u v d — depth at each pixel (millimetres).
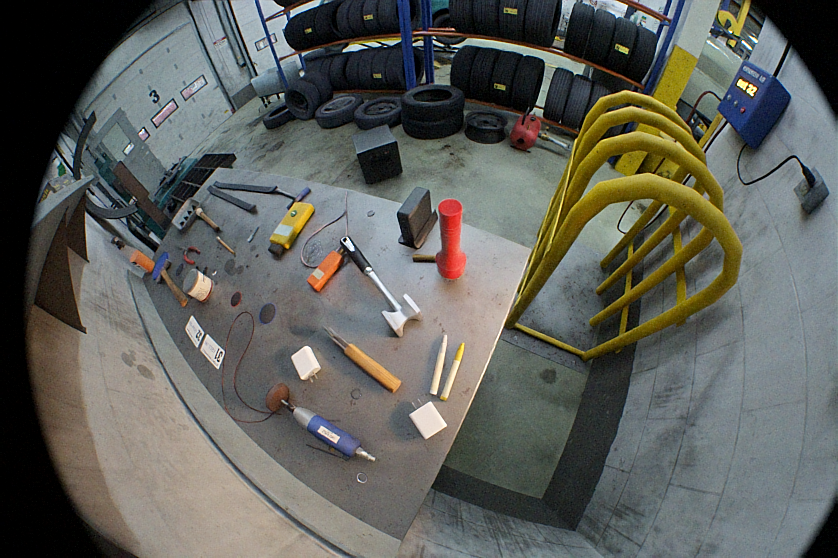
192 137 2553
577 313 1447
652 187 369
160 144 1885
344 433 390
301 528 267
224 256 563
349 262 541
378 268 534
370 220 584
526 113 1725
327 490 368
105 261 324
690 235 715
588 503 714
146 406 208
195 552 83
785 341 214
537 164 1954
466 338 479
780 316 242
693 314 617
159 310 500
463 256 457
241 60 2328
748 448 228
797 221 174
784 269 236
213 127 2911
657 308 863
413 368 459
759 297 326
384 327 487
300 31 1415
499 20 1156
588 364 1339
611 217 1751
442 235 385
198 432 297
